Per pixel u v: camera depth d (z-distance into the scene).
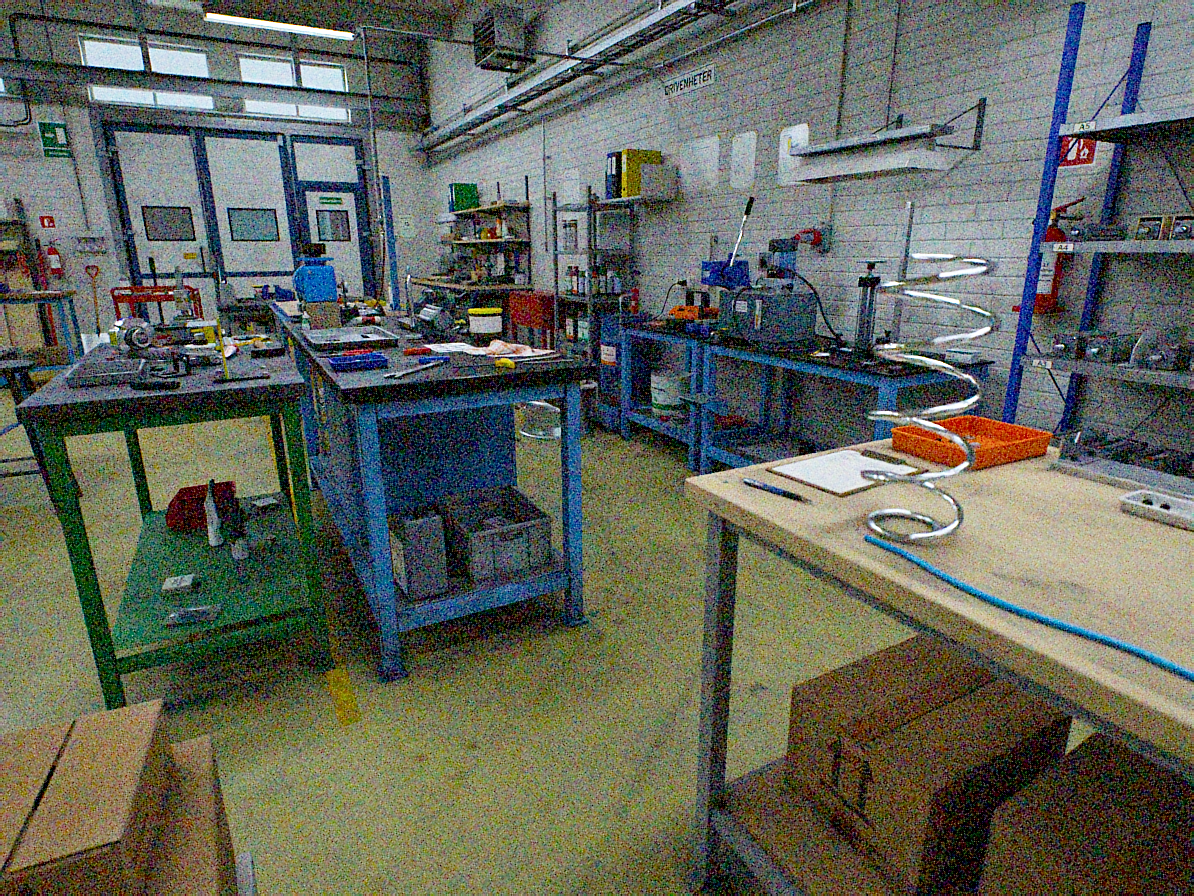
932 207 3.023
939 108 2.931
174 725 1.820
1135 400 2.437
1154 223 2.003
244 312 5.791
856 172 2.659
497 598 2.134
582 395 2.343
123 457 4.206
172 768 1.090
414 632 2.259
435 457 2.525
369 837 1.469
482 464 2.625
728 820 1.265
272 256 9.078
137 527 3.133
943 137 2.933
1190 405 2.297
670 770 1.654
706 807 1.297
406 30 7.959
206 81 8.114
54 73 7.448
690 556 2.809
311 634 2.250
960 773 1.064
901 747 1.121
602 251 5.070
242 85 8.295
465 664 2.082
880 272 3.309
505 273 7.721
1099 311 2.499
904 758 1.097
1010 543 0.894
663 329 4.026
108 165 8.011
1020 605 0.738
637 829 1.486
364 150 9.295
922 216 3.072
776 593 2.503
